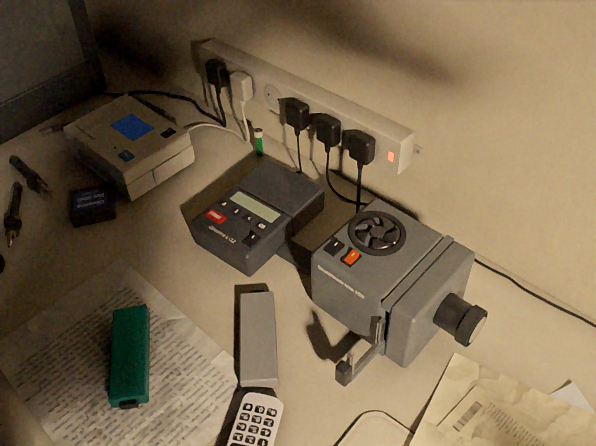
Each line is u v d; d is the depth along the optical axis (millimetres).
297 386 654
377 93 765
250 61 891
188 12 966
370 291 621
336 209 861
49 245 819
